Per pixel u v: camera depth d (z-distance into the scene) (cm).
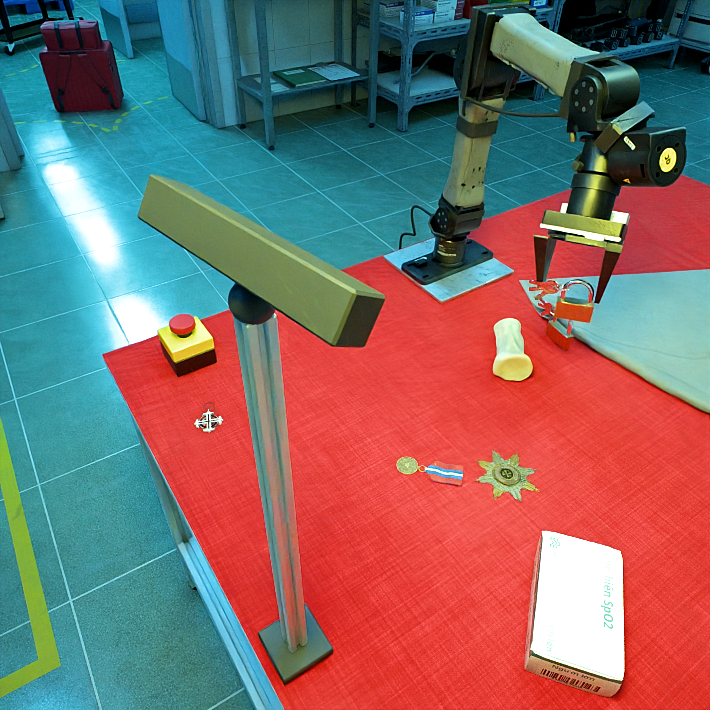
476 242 123.7
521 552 72.0
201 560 127.6
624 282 115.8
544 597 63.1
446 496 78.1
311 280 27.3
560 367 97.3
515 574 69.8
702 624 65.5
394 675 61.3
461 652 63.1
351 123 384.2
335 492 78.4
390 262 119.9
